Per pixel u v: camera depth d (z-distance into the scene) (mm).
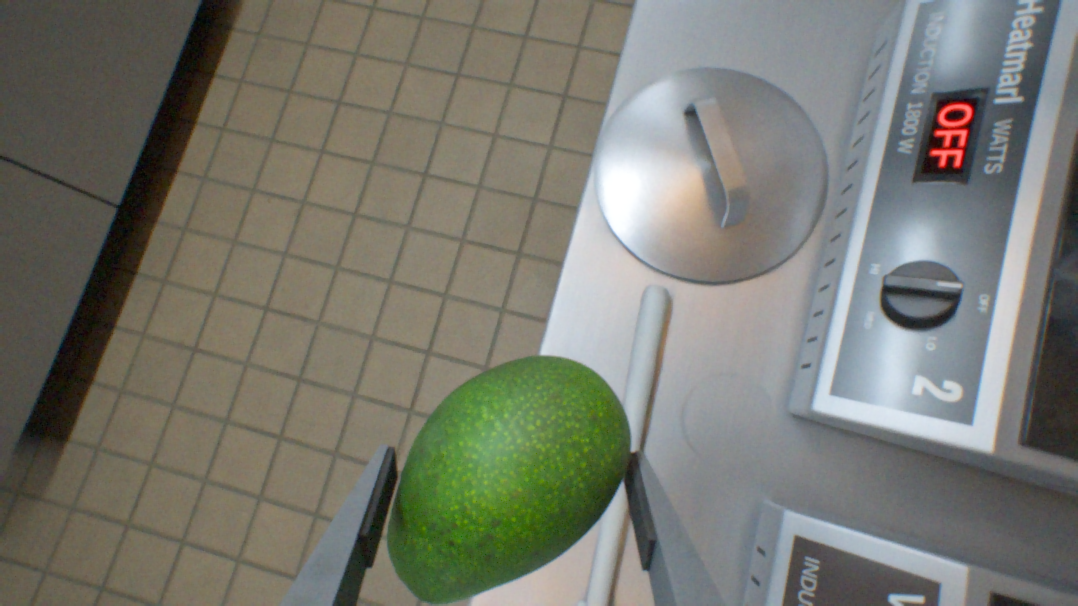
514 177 1426
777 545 348
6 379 1189
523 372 145
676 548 130
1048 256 324
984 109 357
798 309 426
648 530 136
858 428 361
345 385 1367
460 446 135
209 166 1504
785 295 429
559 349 435
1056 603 294
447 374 1352
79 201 1237
